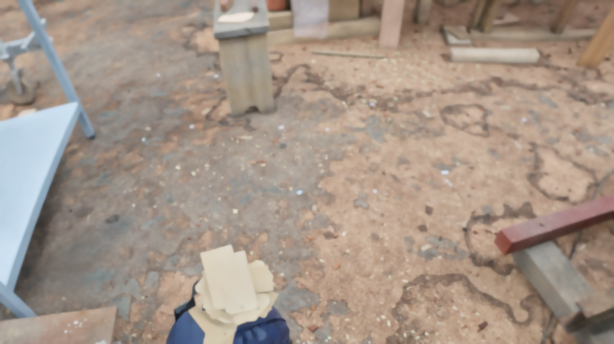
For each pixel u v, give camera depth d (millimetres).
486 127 1688
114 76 2351
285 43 2253
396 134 1705
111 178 1770
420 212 1453
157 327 1331
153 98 2112
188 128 1896
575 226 1199
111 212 1647
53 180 1838
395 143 1672
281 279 1368
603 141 1572
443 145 1641
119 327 1350
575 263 1270
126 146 1889
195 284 830
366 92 1893
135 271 1463
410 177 1553
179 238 1517
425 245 1372
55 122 1698
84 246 1567
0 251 1293
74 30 2965
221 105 1966
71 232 1621
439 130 1699
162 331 1321
